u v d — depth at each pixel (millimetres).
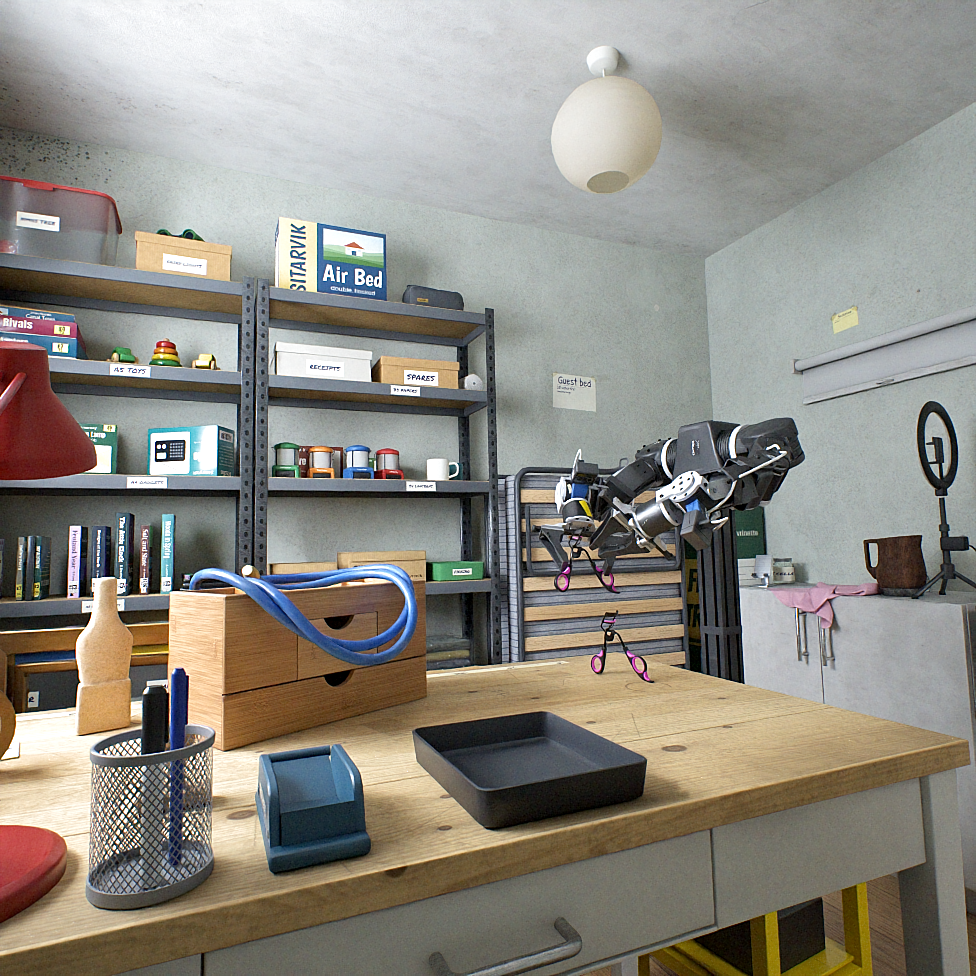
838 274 2502
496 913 530
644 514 1038
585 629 2361
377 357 2486
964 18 1726
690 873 607
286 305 2195
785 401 2722
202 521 2194
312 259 2189
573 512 1208
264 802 529
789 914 1283
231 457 2066
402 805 597
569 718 876
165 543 1903
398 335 2491
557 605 2325
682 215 2745
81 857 510
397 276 2548
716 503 997
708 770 669
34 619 1986
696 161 2354
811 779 649
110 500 2094
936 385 2160
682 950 1340
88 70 1841
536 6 1656
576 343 2845
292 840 492
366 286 2255
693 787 624
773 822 651
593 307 2897
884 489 2320
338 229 2234
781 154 2322
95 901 437
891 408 2300
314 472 2155
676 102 2033
